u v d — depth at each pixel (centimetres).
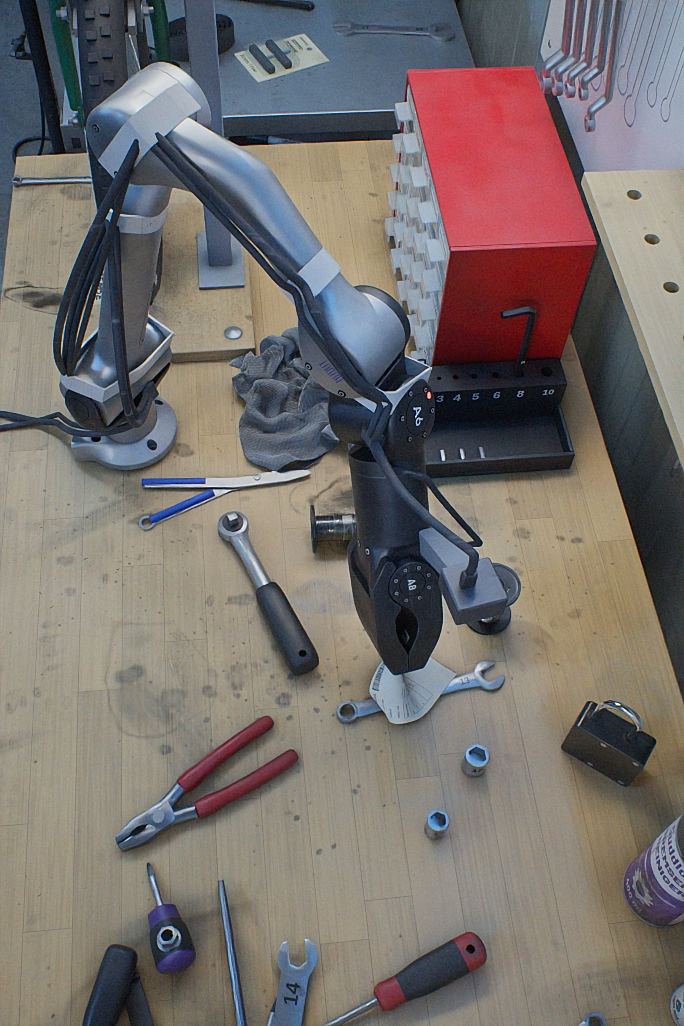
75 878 89.3
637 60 94.6
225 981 85.2
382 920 88.4
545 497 113.2
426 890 89.9
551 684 101.0
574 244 102.5
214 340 121.6
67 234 133.2
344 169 142.1
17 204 136.1
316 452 114.9
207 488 112.3
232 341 121.6
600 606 106.0
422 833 92.6
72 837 91.3
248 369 118.2
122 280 89.6
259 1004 84.4
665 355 73.9
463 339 112.5
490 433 117.0
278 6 162.0
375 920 88.3
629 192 84.0
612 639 103.9
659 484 140.6
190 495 111.7
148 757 95.6
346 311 77.9
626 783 94.7
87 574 105.9
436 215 107.2
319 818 93.0
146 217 82.4
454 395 113.7
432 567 90.5
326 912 88.6
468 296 107.0
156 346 106.3
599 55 95.6
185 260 128.8
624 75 98.0
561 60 106.8
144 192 81.1
